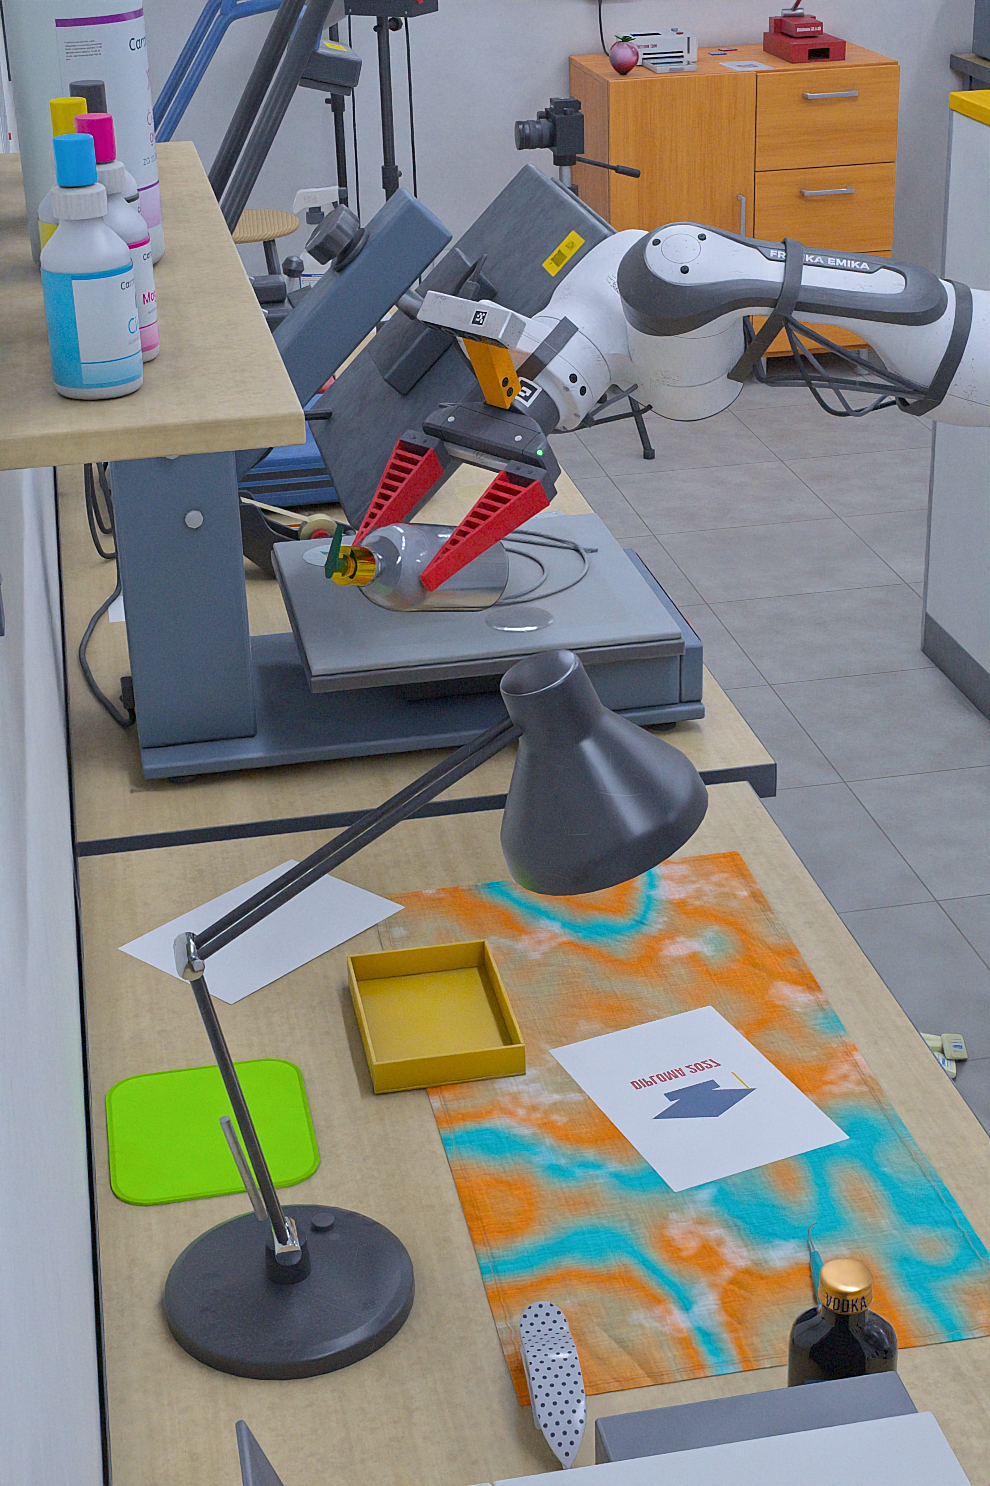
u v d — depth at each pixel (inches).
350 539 99.54
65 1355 44.78
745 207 238.97
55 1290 43.83
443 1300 59.94
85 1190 63.10
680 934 77.04
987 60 250.08
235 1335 57.82
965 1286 59.71
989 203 156.58
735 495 215.13
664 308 70.16
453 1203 63.78
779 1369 57.06
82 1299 54.36
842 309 70.10
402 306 88.35
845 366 254.36
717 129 234.94
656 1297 59.71
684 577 195.77
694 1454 45.30
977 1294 59.40
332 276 87.50
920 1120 66.72
